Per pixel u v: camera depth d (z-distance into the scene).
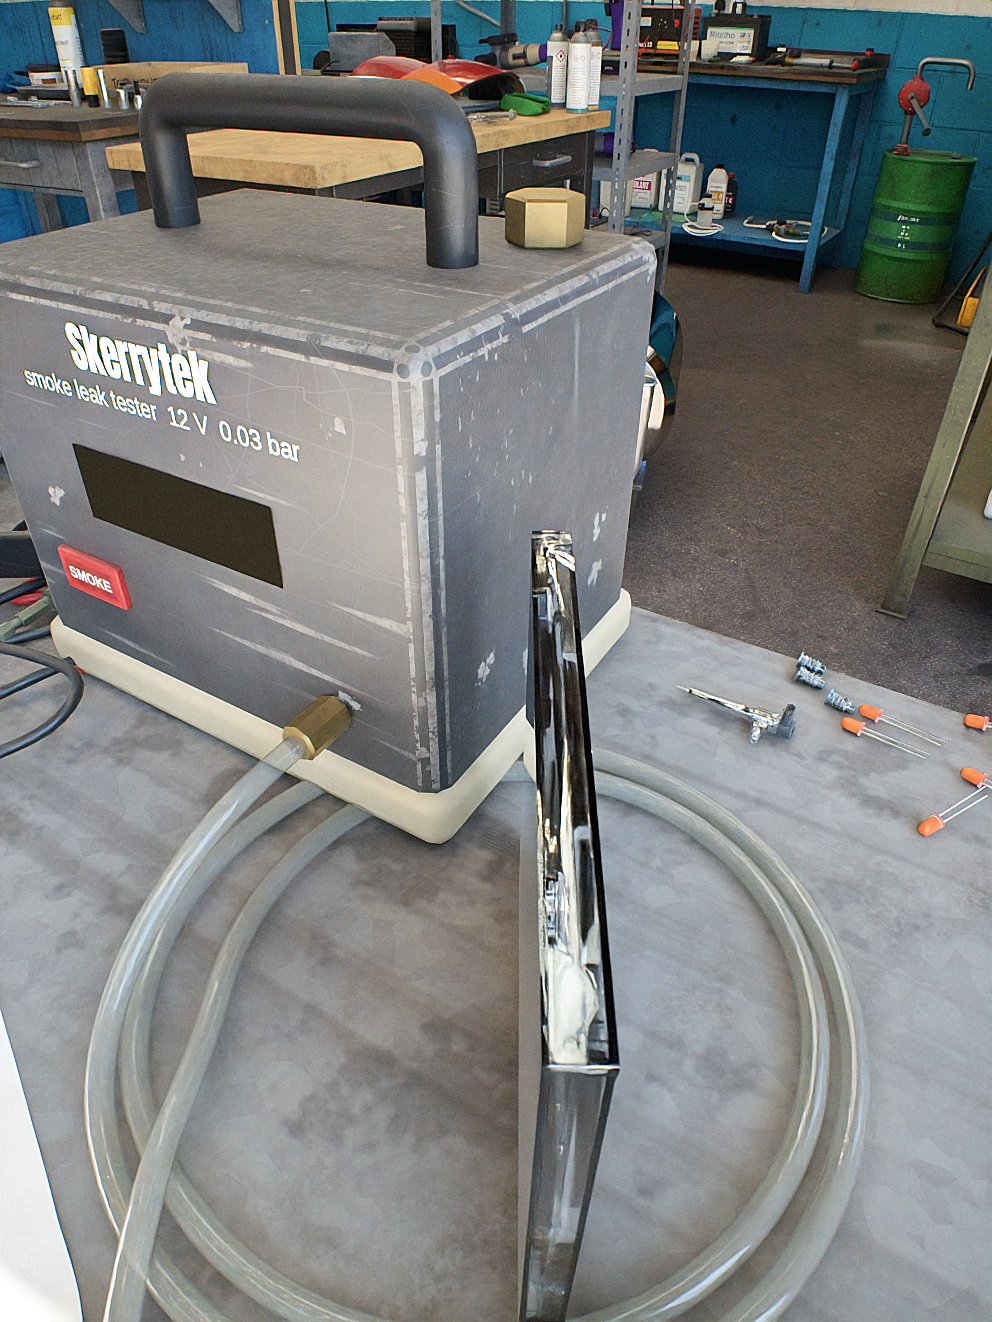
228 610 0.291
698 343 3.399
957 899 0.284
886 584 2.019
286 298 0.231
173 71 1.976
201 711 0.330
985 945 0.270
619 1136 0.224
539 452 0.266
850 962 0.265
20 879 0.288
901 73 3.858
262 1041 0.244
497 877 0.291
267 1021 0.249
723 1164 0.219
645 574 2.041
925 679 1.739
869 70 3.649
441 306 0.225
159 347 0.239
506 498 0.257
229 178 1.635
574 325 0.258
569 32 2.436
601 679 0.375
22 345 0.273
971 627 1.884
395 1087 0.234
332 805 0.316
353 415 0.215
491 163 2.022
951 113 3.842
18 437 0.304
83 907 0.279
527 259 0.266
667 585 2.005
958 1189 0.213
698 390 2.991
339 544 0.244
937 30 3.702
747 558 2.104
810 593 1.984
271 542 0.259
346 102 0.243
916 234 3.733
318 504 0.240
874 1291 0.195
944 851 0.300
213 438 0.248
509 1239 0.205
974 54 3.680
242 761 0.333
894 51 3.827
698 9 4.038
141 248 0.279
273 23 2.049
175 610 0.309
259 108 0.258
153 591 0.310
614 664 0.383
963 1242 0.203
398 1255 0.202
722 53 3.938
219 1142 0.222
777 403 2.907
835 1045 0.244
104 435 0.275
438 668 0.258
